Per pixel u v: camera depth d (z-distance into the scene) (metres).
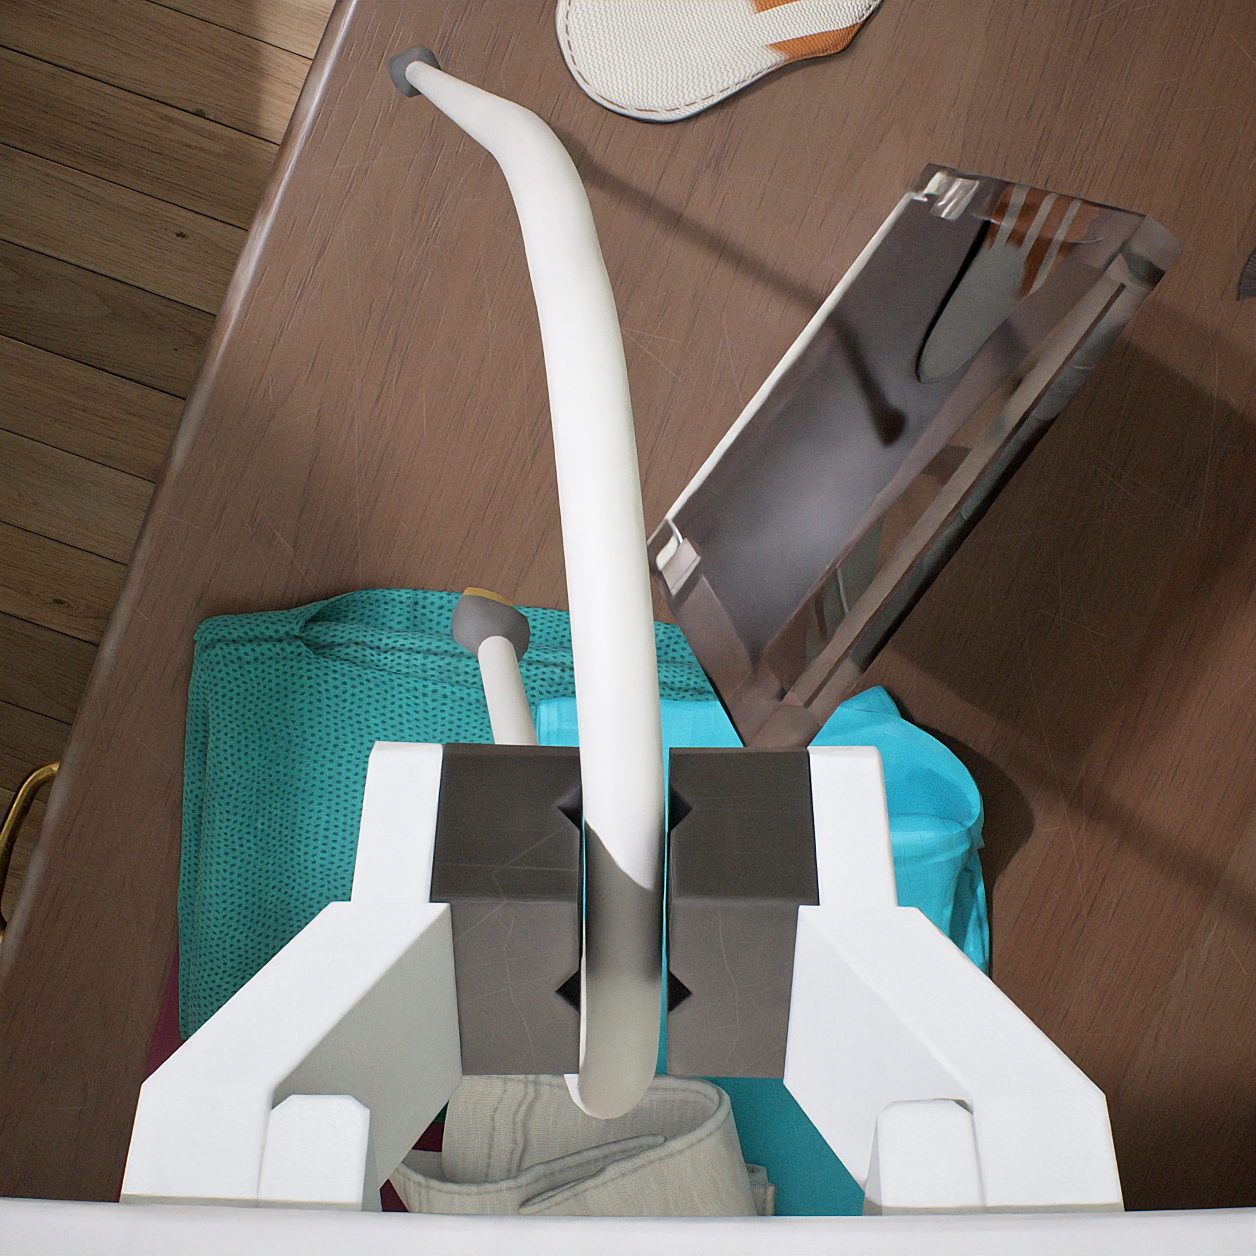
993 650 0.635
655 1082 0.637
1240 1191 0.692
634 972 0.161
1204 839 0.658
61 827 0.616
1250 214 0.611
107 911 0.624
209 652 0.587
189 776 0.610
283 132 1.407
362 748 0.609
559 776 0.155
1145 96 0.600
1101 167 0.603
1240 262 0.614
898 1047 0.139
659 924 0.160
